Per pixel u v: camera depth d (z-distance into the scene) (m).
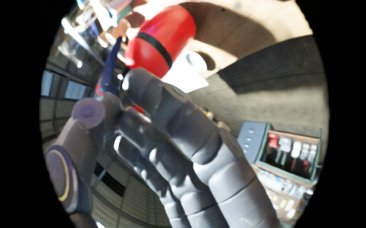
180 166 0.056
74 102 2.699
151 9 0.198
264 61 0.718
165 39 0.148
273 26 0.073
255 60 0.813
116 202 2.710
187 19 0.162
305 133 0.579
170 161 0.057
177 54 0.189
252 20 0.103
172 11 0.143
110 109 0.051
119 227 1.560
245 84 1.283
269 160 3.661
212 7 0.134
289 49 0.324
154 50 0.145
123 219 2.131
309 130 0.440
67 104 2.013
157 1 0.163
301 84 0.382
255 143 1.661
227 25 0.157
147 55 0.145
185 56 0.336
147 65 0.154
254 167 1.776
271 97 1.019
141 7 0.193
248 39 0.151
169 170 0.055
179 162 0.058
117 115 0.059
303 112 0.511
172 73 0.590
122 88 0.157
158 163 0.057
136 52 0.139
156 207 4.529
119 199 3.046
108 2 0.140
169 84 0.057
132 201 3.677
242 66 1.045
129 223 2.172
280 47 0.415
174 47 0.169
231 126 3.537
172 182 0.055
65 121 1.993
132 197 3.960
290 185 0.545
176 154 0.060
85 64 2.579
